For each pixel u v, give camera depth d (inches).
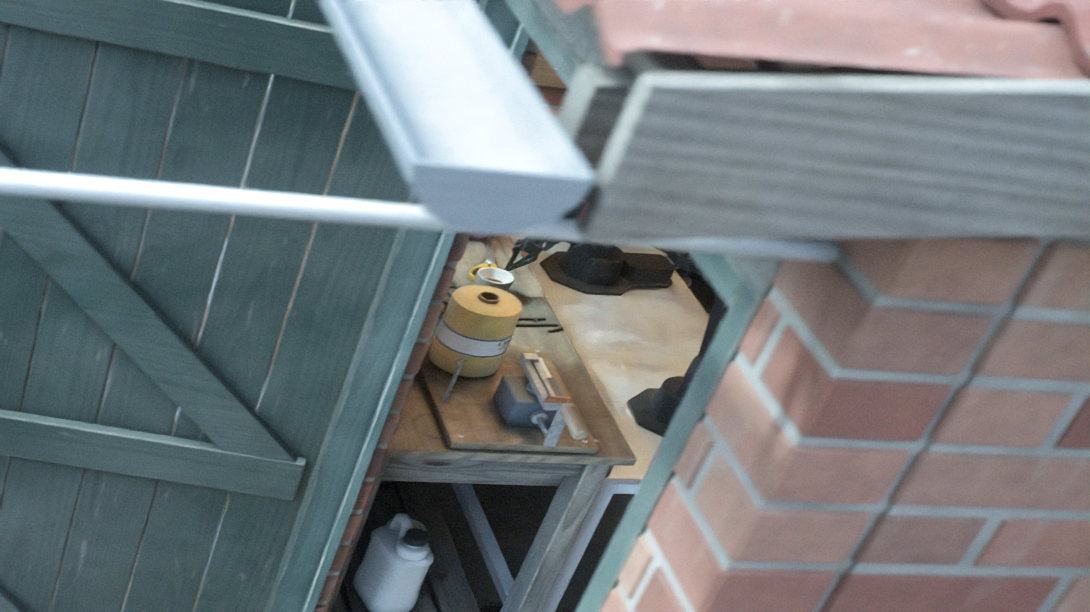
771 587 61.44
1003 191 46.32
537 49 94.00
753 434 59.35
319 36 88.48
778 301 59.02
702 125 42.64
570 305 156.21
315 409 104.45
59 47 89.56
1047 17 51.42
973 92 43.89
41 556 111.52
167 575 112.71
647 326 156.01
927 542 61.77
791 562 61.01
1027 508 61.73
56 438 104.45
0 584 112.99
